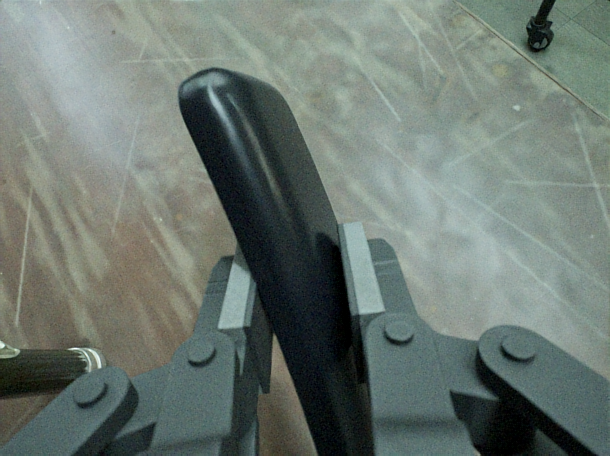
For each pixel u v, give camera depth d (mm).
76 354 316
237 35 423
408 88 371
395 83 375
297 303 91
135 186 390
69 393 71
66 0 482
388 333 71
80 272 372
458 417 71
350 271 91
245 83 92
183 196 377
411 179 345
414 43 384
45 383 281
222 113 85
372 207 343
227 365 71
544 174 327
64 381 298
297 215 93
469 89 360
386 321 76
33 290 375
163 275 357
